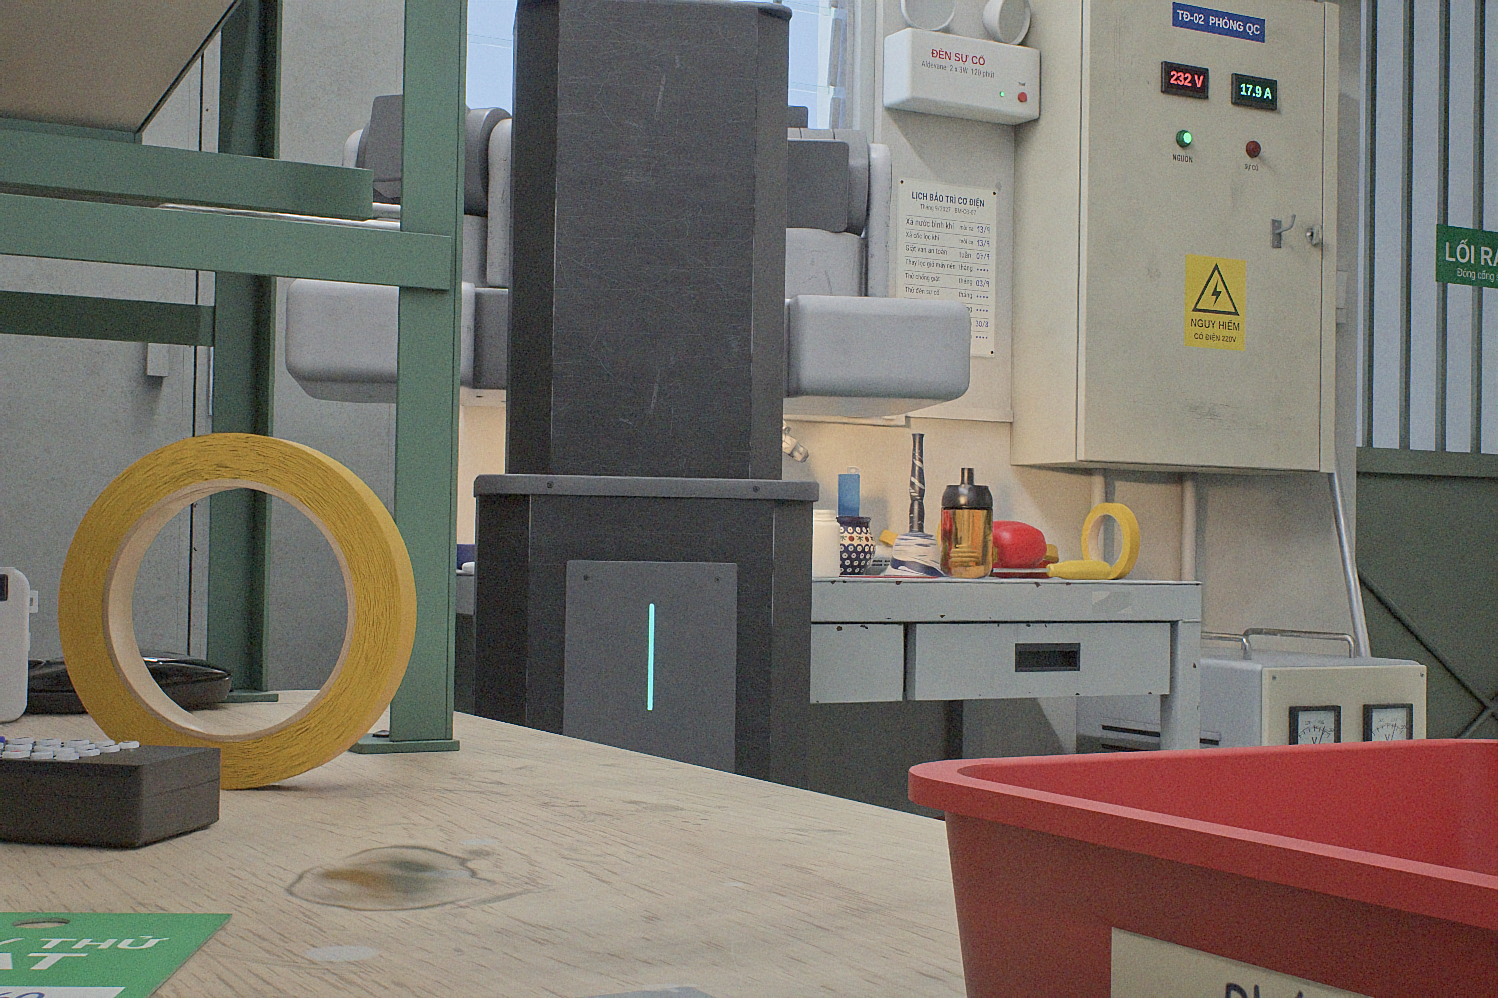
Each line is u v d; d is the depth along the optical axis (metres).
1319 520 3.624
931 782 0.280
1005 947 0.275
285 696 0.977
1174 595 2.740
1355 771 0.337
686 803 0.597
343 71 2.334
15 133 0.748
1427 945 0.209
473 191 1.823
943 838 0.534
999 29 3.200
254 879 0.451
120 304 0.946
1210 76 3.255
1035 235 3.241
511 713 1.569
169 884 0.442
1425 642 4.086
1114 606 2.689
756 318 1.620
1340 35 3.661
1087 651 2.674
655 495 1.577
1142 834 0.240
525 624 1.563
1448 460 4.106
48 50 0.749
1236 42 3.283
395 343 1.692
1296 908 0.225
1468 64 5.399
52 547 2.171
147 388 2.222
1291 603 3.589
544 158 1.602
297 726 0.608
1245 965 0.233
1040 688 2.635
